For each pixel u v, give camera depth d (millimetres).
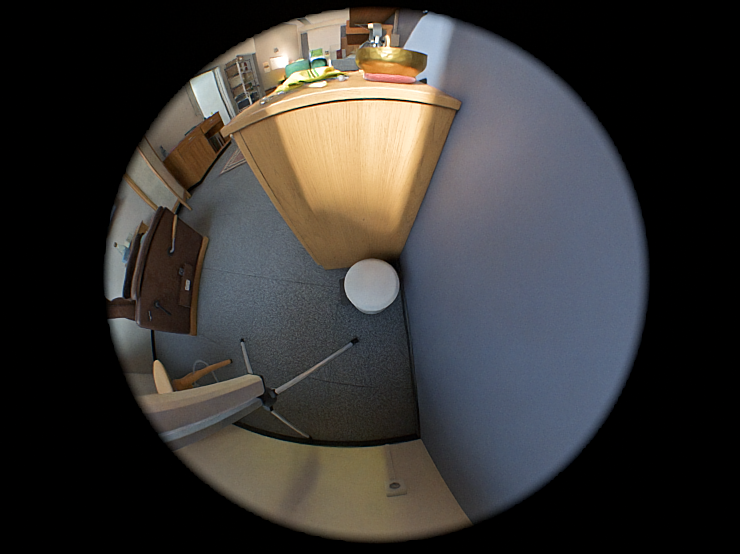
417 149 272
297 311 807
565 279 90
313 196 373
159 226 365
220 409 173
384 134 236
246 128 148
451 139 229
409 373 736
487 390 201
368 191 388
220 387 221
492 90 81
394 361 754
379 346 775
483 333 236
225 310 770
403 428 630
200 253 822
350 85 142
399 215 502
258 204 1021
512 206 150
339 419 637
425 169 327
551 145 61
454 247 318
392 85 148
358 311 824
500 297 196
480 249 235
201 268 833
